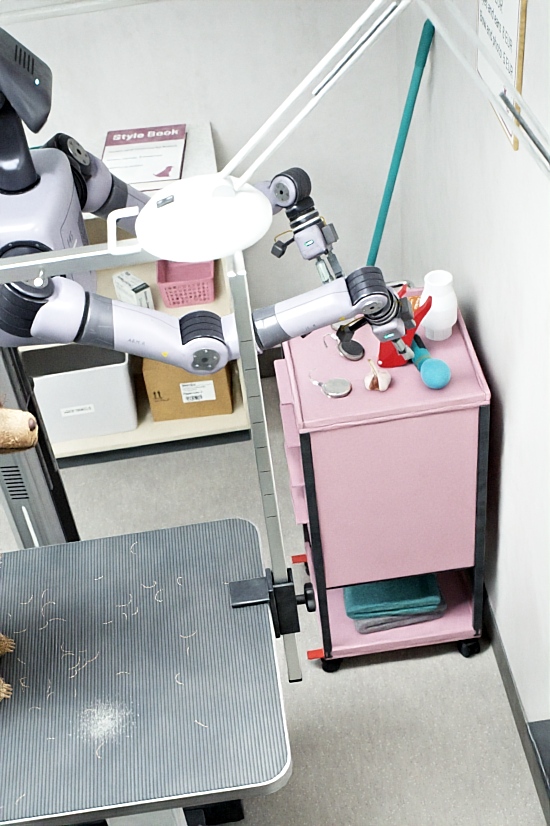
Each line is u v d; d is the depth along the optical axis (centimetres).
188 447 372.1
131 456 372.6
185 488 360.7
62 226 207.0
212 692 197.2
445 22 254.7
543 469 223.2
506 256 228.4
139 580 217.1
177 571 217.6
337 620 305.8
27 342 219.1
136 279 335.9
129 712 196.4
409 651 306.9
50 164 212.9
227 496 356.0
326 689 301.6
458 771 280.4
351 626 303.8
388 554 274.1
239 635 205.1
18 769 191.1
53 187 207.3
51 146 225.6
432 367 243.7
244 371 175.1
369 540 270.2
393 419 245.3
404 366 254.3
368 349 260.0
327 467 253.0
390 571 278.3
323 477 255.0
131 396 357.3
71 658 206.0
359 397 248.9
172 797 184.3
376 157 342.7
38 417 250.9
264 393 388.2
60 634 210.2
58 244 206.2
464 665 301.7
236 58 318.9
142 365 385.0
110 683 201.1
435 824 271.4
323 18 313.8
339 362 258.0
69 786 187.6
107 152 318.4
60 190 208.0
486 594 302.5
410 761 283.8
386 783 280.4
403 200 347.4
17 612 215.2
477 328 265.9
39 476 251.8
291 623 215.2
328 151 339.9
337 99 329.5
